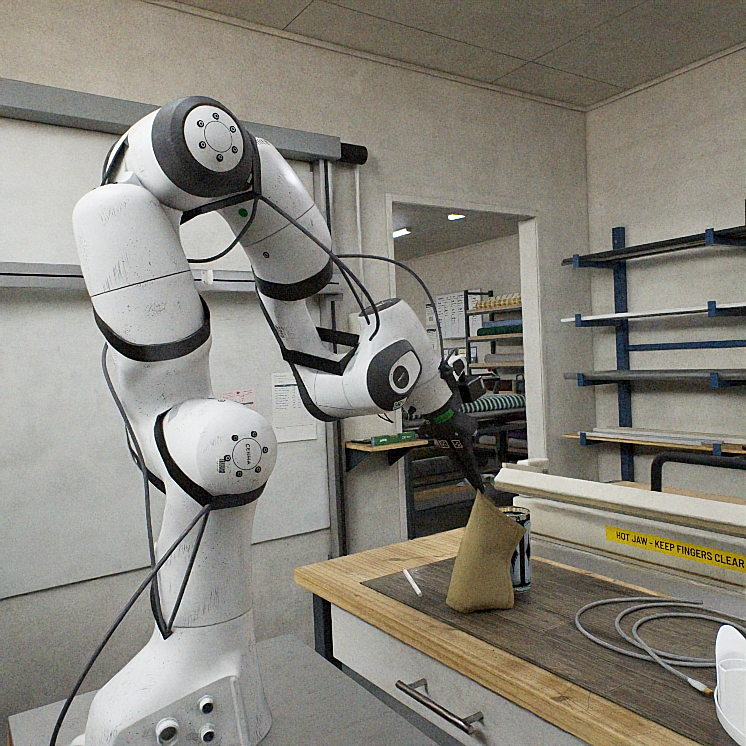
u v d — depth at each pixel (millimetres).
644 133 3734
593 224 4033
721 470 3478
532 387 3879
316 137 2869
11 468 2328
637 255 3583
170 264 728
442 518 5349
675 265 3622
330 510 3022
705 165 3465
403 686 1058
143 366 730
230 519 740
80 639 2462
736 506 1077
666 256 3661
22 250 2351
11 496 2328
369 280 3172
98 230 701
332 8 2756
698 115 3484
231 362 2771
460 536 1557
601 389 4046
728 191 3377
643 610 1077
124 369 737
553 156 3888
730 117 3355
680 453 1164
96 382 2480
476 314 8234
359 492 3133
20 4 2372
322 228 868
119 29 2552
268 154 823
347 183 3107
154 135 703
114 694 741
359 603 1175
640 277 3795
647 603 1106
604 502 1259
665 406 3712
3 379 2316
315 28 2912
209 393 824
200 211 797
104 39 2522
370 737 771
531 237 3827
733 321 3388
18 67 2365
